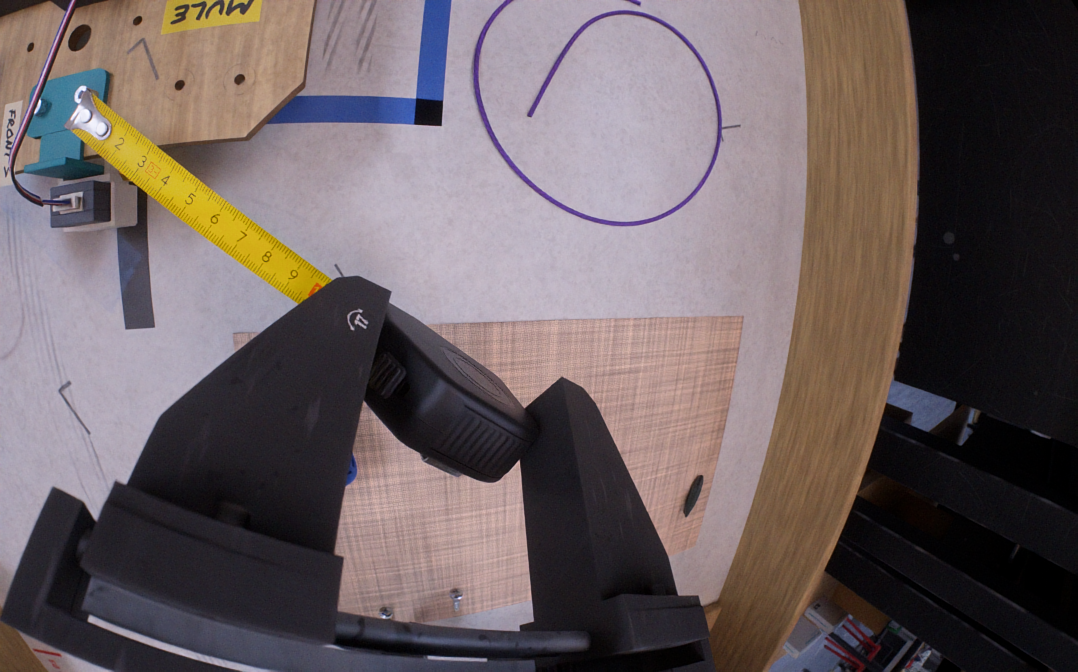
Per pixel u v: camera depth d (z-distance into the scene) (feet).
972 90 0.736
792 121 0.891
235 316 0.565
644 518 0.376
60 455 0.462
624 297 0.815
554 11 0.623
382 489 0.718
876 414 0.808
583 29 0.643
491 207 0.679
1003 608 0.531
